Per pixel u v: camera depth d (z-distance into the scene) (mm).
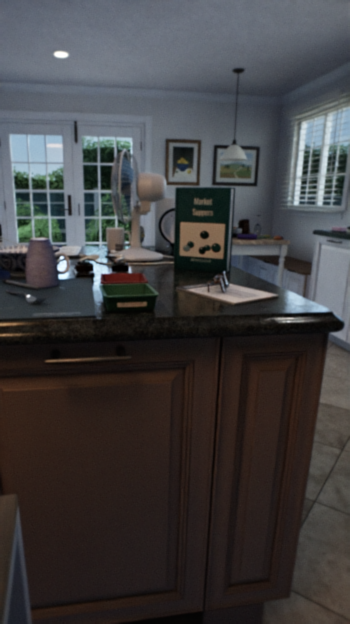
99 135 5242
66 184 5349
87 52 3858
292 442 996
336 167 4488
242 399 940
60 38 3523
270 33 3359
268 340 907
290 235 5430
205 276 1296
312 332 882
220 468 986
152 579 1050
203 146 5481
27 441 881
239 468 1005
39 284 1077
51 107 5057
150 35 3440
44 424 876
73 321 815
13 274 1260
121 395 885
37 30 3358
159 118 5294
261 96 5355
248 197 5776
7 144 5101
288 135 5359
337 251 3359
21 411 859
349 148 4114
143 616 1084
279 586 1133
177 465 971
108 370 868
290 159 5298
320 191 4810
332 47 3636
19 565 503
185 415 929
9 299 959
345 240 3250
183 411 930
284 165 5504
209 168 5576
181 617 1201
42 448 892
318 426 2249
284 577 1129
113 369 869
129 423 908
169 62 4117
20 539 507
